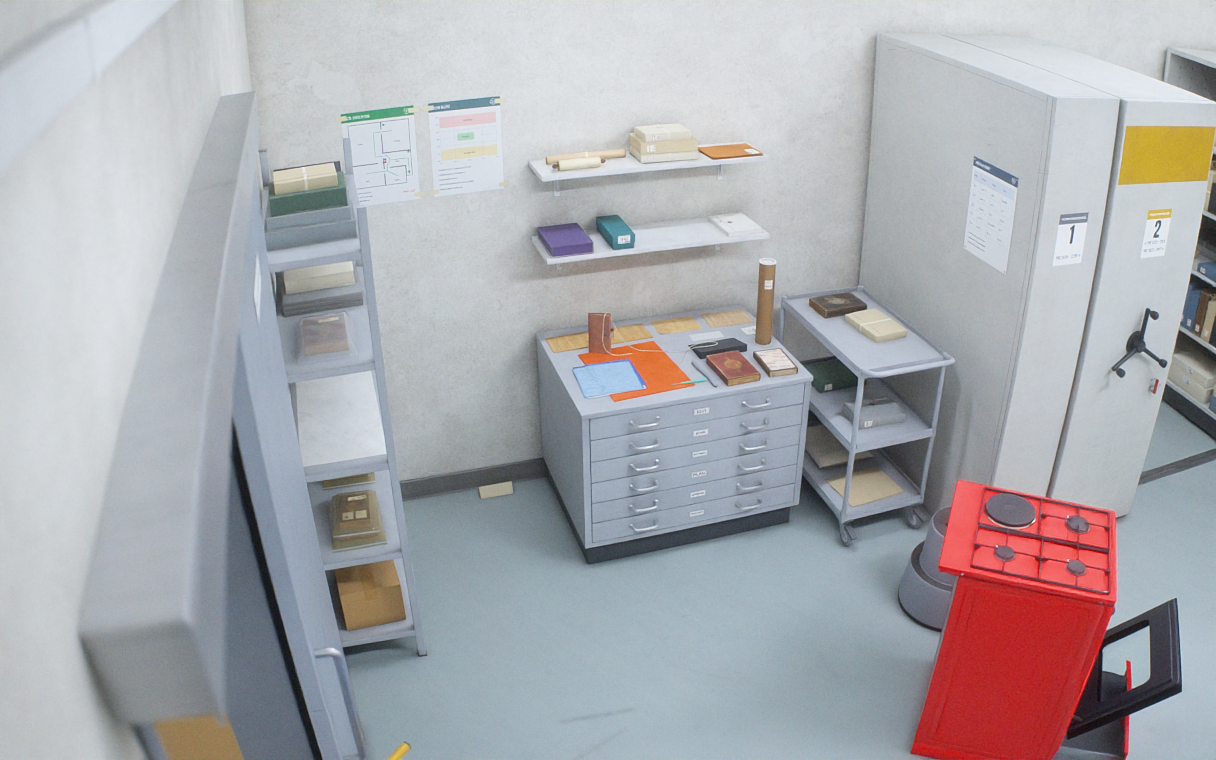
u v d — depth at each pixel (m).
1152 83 3.693
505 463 4.817
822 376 4.580
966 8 4.424
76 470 0.762
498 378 4.600
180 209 1.559
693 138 4.131
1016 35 4.568
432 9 3.763
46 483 0.672
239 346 1.638
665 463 4.117
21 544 0.591
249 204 1.908
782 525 4.513
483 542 4.438
